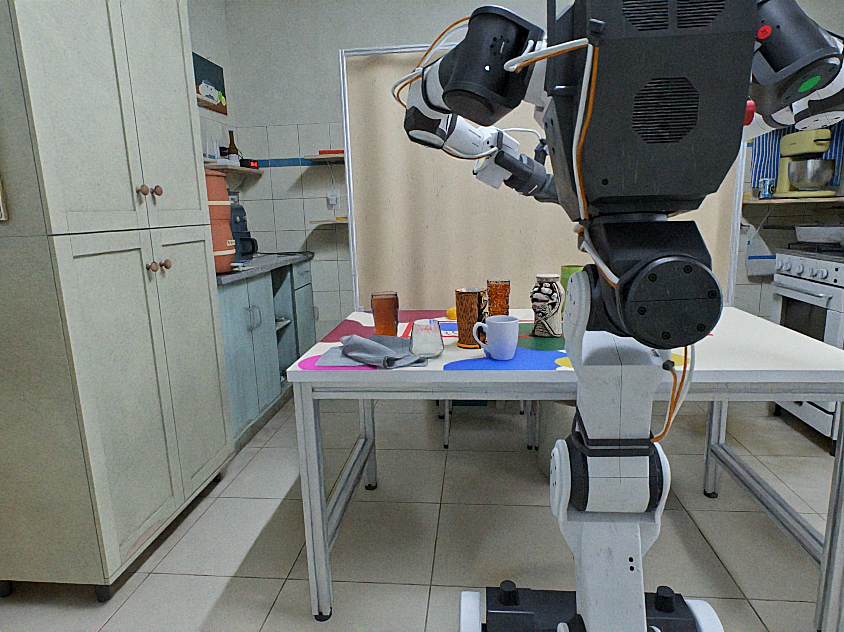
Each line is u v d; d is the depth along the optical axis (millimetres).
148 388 1705
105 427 1507
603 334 948
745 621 1418
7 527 1505
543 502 2015
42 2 1306
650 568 1635
